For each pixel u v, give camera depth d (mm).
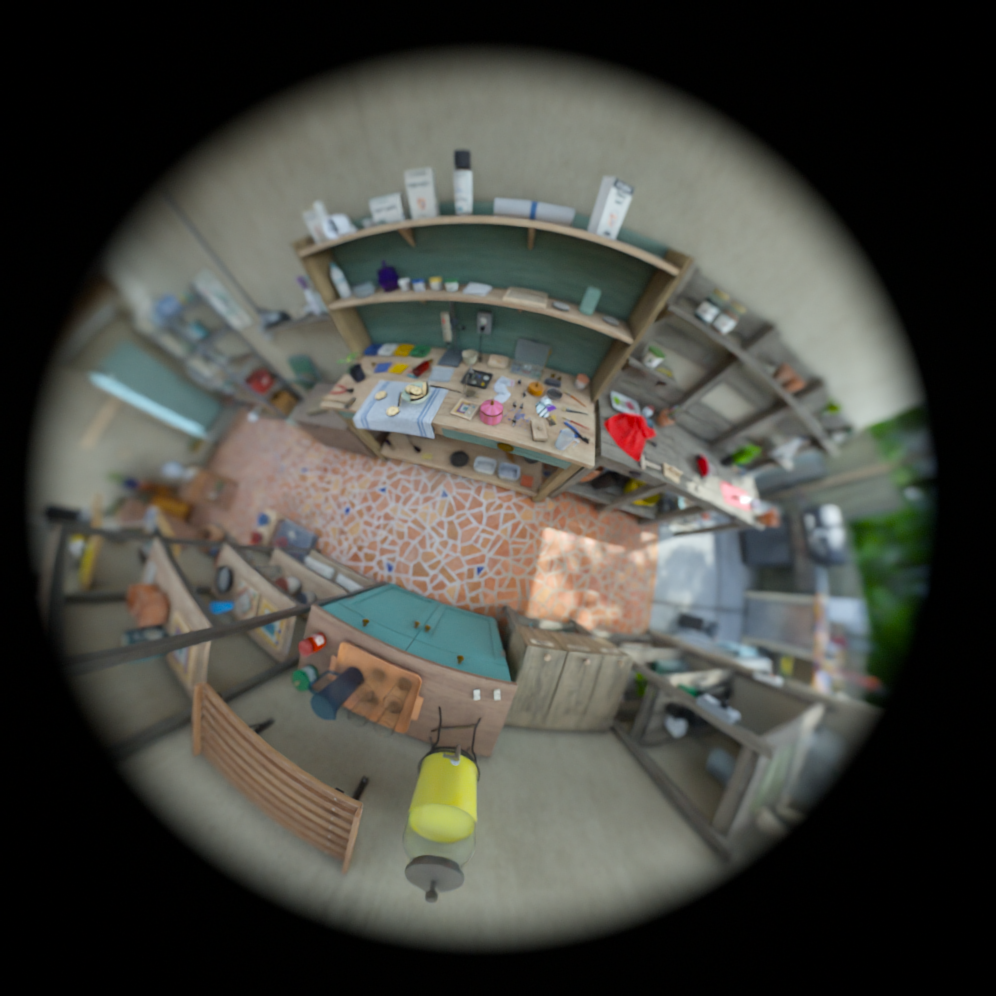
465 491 1713
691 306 406
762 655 846
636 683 751
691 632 1238
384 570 1477
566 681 666
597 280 493
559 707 621
